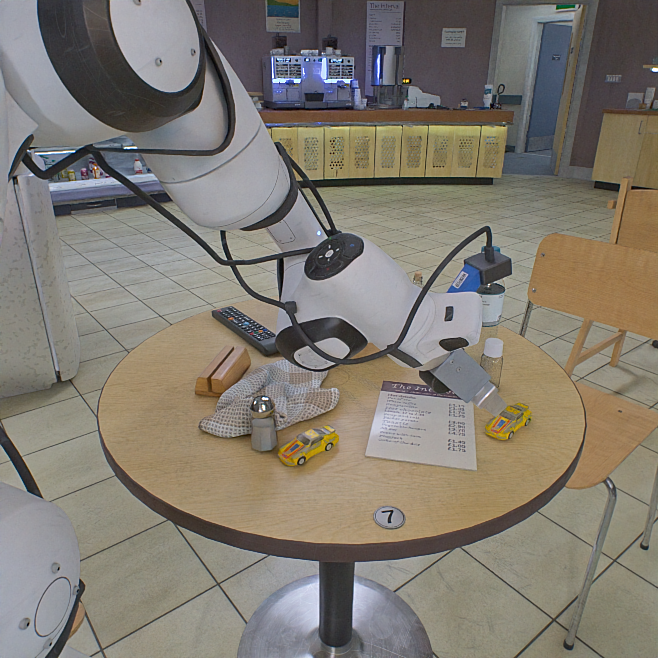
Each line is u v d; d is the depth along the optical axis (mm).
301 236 675
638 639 1320
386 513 657
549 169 8173
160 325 2968
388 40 6983
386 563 1522
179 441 787
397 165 6717
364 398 895
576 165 7429
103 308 3180
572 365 2210
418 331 633
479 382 716
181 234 4680
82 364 2561
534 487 703
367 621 1334
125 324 2977
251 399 786
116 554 1545
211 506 668
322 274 584
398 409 860
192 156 457
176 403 878
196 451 766
